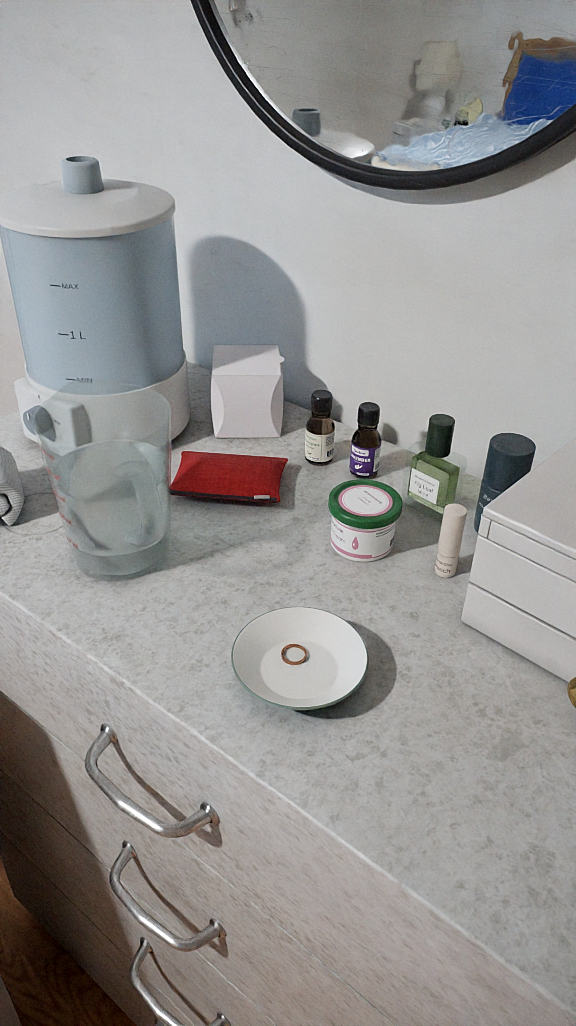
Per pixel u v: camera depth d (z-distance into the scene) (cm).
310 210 87.5
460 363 84.1
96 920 107.0
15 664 81.1
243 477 81.7
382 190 80.7
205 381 105.1
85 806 87.7
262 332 100.6
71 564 74.4
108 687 68.4
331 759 57.2
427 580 73.2
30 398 86.6
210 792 64.7
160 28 89.4
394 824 53.1
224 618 68.8
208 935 76.7
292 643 65.4
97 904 103.0
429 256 80.7
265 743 58.3
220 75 87.0
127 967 107.7
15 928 137.9
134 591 71.4
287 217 89.9
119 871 81.9
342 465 88.9
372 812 53.8
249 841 64.2
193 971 89.5
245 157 89.9
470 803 54.5
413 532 79.1
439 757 57.5
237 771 57.1
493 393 83.2
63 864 104.9
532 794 55.2
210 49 86.3
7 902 141.5
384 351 89.7
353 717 60.3
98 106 101.0
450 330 83.0
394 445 92.6
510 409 82.8
